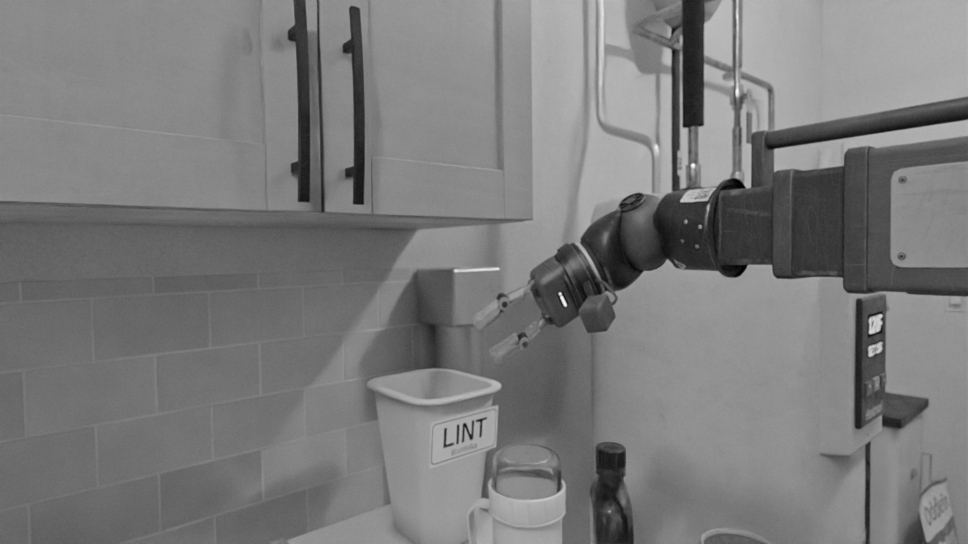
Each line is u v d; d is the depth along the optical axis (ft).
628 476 3.582
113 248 2.586
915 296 7.615
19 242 2.366
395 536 2.887
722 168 6.417
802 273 1.473
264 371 3.044
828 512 3.194
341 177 2.157
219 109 1.889
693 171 3.718
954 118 1.300
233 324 2.935
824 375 3.139
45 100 1.587
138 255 2.651
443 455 2.645
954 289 1.206
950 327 7.337
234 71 1.919
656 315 3.382
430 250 3.757
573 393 4.753
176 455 2.769
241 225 2.817
